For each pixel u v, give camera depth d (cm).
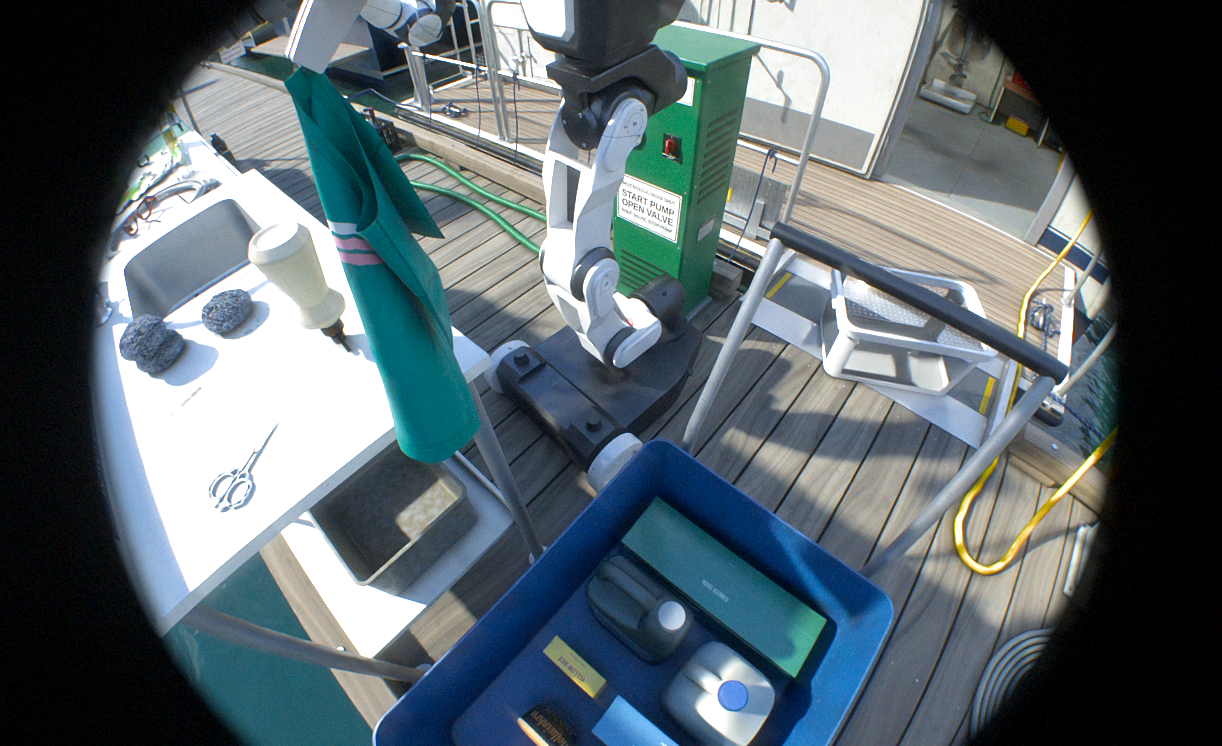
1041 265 207.9
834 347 156.6
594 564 97.4
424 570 96.7
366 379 55.9
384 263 33.4
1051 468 128.4
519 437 151.9
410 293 38.2
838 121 243.9
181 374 57.3
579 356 151.3
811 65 232.5
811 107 248.1
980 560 120.6
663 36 118.5
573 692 83.4
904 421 151.9
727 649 73.0
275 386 55.5
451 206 244.0
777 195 195.9
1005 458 140.9
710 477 81.8
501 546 129.2
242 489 46.4
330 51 23.0
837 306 151.2
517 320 186.8
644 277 170.6
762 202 203.3
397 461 114.1
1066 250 180.0
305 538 101.7
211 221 89.2
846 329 143.8
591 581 78.9
